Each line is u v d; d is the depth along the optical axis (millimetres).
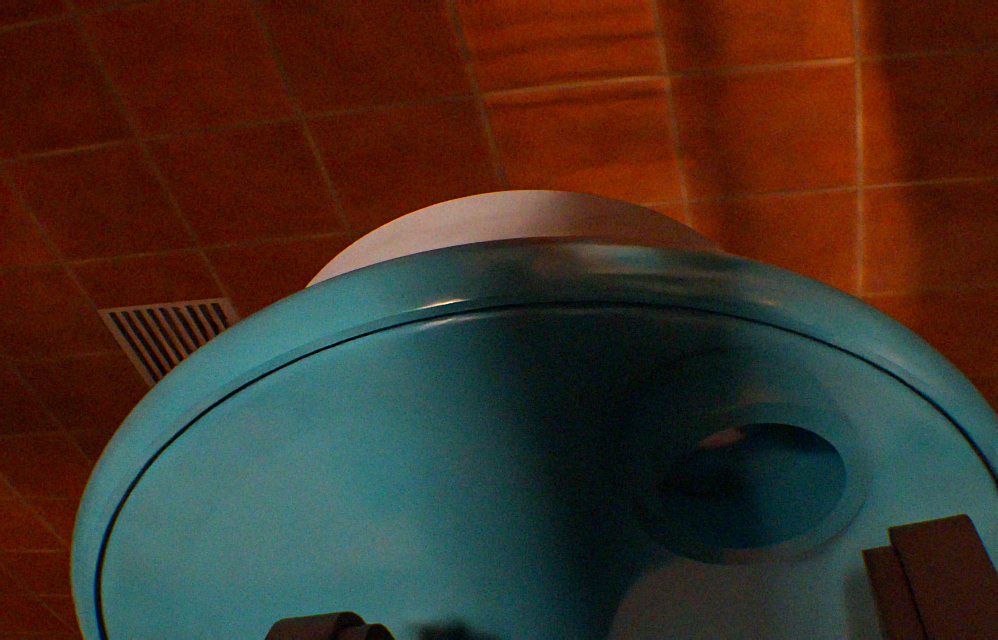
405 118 1223
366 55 1161
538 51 1144
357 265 139
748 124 1196
